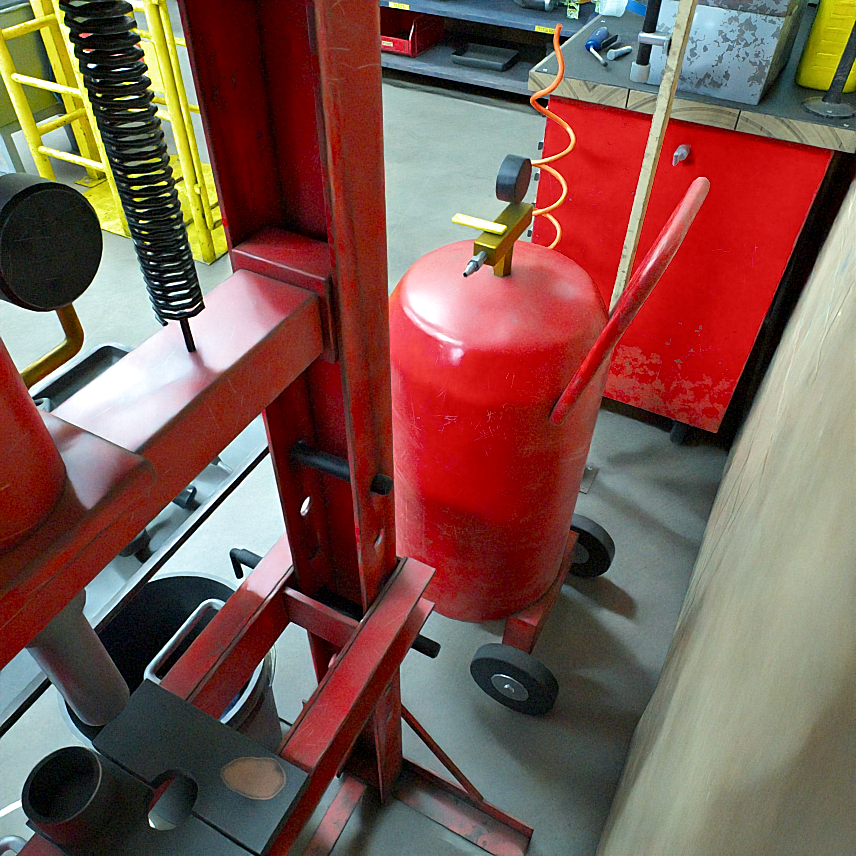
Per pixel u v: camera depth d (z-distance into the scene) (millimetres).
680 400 1728
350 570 914
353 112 455
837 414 566
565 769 1323
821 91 1321
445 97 3674
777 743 392
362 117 466
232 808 645
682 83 1307
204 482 697
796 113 1244
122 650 1214
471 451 1012
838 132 1212
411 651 1487
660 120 1189
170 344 473
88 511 351
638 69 1163
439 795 1283
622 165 1440
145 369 455
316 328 532
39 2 2510
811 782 318
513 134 3354
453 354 939
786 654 445
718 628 773
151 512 431
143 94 363
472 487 1064
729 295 1504
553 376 943
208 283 2445
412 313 978
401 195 2912
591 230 1561
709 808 497
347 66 433
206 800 649
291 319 498
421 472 1094
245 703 1037
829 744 313
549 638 1511
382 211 533
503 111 3550
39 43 2642
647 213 1478
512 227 935
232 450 728
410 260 2563
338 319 534
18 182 344
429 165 3111
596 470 1847
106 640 1170
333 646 1037
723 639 711
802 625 433
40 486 337
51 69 2695
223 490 664
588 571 1586
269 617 832
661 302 1589
